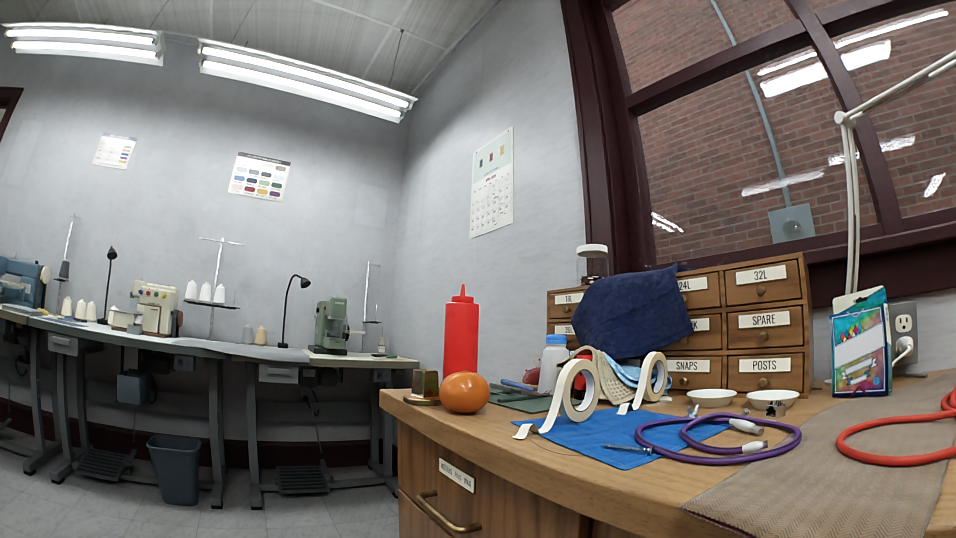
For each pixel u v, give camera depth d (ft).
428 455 1.514
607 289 2.195
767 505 0.401
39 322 2.166
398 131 8.145
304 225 6.574
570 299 2.506
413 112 8.261
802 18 1.658
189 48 5.151
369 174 7.566
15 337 2.233
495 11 5.571
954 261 0.733
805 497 0.375
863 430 0.553
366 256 7.285
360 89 5.286
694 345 1.689
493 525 1.065
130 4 3.554
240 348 4.395
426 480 1.502
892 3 0.897
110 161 4.140
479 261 4.807
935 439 0.290
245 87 5.989
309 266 6.535
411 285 6.631
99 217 3.995
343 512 4.299
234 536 2.910
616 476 0.712
